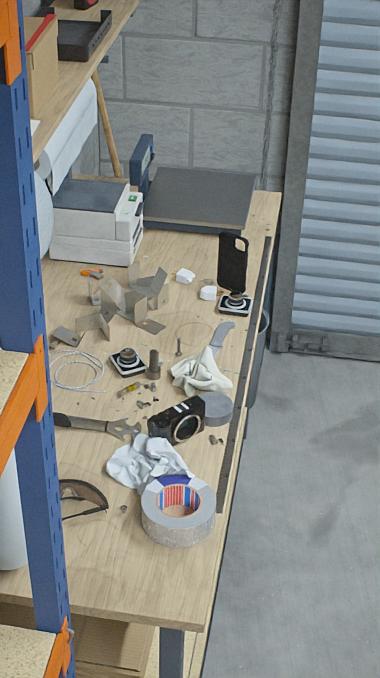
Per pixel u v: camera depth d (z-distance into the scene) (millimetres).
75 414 1978
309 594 2724
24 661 1338
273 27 2937
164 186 2642
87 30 2192
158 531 1689
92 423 1931
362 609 2682
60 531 1302
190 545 1701
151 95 3147
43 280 2365
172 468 1838
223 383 2007
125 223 2329
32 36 1797
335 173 3144
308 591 2732
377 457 3165
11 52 853
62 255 2418
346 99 2990
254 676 2511
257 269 2410
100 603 1605
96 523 1745
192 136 3213
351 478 3088
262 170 3241
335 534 2902
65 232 2375
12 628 1382
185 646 2026
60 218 2353
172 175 2694
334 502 3005
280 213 3329
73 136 2168
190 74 3079
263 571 2789
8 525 1554
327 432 3259
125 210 2363
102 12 2202
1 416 982
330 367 3535
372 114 2998
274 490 3045
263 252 2472
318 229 3282
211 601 2530
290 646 2586
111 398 2018
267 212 2636
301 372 3511
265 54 2995
